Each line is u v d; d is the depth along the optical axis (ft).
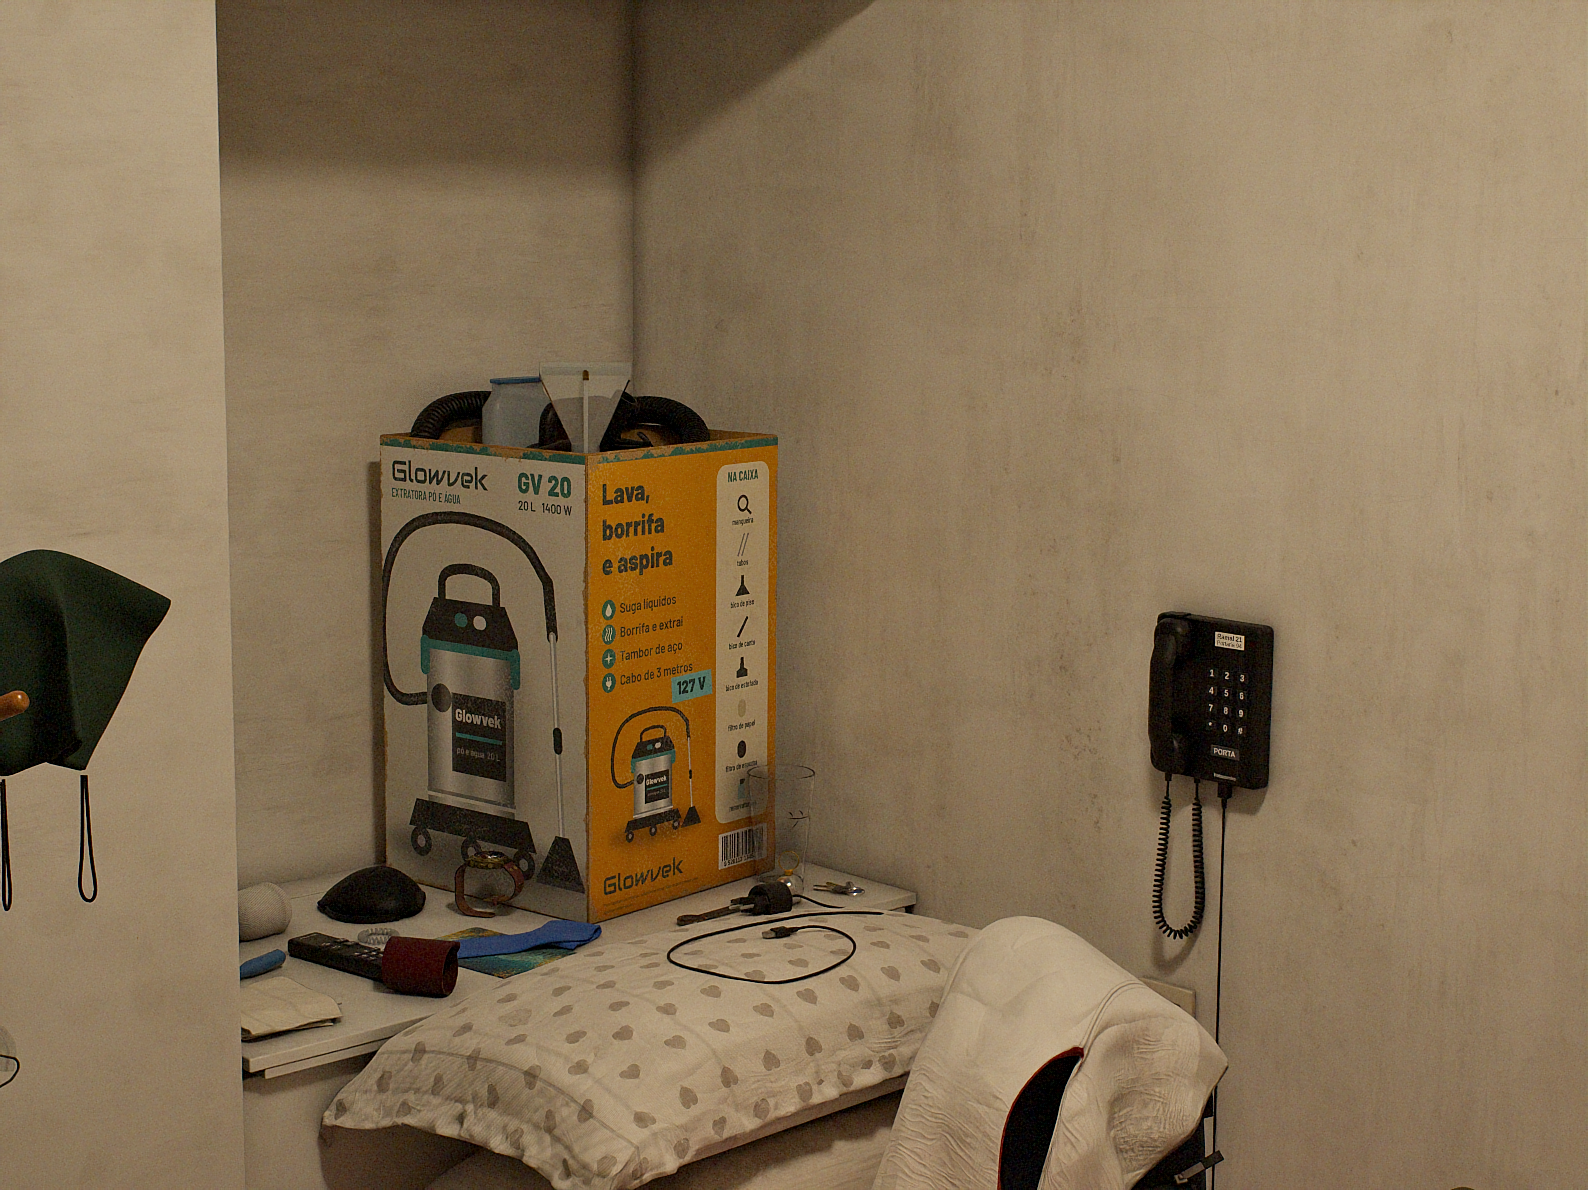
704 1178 8.478
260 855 10.818
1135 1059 8.235
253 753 10.736
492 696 10.479
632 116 11.716
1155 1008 8.251
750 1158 8.614
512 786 10.465
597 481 10.057
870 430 10.784
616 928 10.261
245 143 10.375
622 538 10.203
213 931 8.504
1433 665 8.869
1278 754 9.392
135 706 8.209
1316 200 9.036
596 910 10.309
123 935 8.276
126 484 8.095
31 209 7.771
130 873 8.267
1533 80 8.372
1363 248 8.913
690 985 8.663
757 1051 8.458
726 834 10.902
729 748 10.859
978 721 10.489
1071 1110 8.029
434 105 10.974
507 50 11.200
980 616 10.423
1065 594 10.076
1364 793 9.131
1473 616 8.734
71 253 7.877
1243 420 9.361
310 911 10.467
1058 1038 8.063
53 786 8.045
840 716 11.090
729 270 11.335
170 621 8.259
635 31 11.645
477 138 11.146
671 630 10.490
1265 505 9.326
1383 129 8.807
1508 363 8.541
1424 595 8.868
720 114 11.279
